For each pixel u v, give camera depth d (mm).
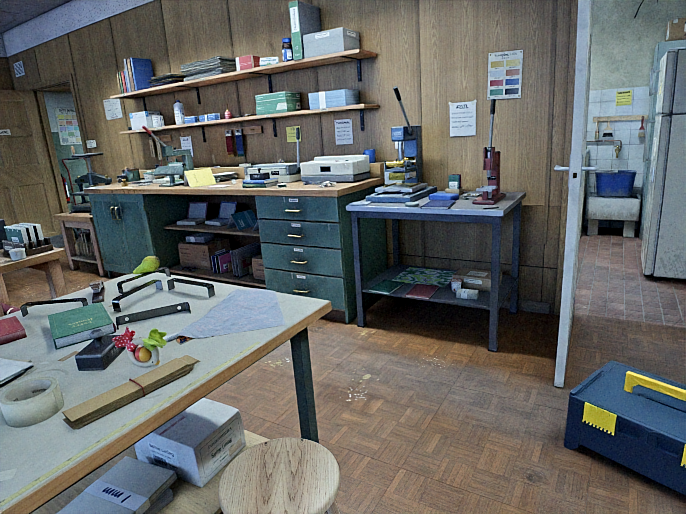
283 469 1079
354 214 2683
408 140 2749
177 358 960
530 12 2477
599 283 3326
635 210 4370
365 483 1596
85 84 4822
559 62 2472
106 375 952
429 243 3195
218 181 3648
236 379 2360
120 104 4591
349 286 2918
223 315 1235
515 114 2668
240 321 1189
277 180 3104
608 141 4714
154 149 4495
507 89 2649
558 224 2709
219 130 3959
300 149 3558
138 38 4190
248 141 3817
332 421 1960
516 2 2500
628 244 4257
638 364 2208
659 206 3154
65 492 1341
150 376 898
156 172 3713
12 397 822
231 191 3112
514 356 2386
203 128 4040
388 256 3401
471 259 3063
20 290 4173
